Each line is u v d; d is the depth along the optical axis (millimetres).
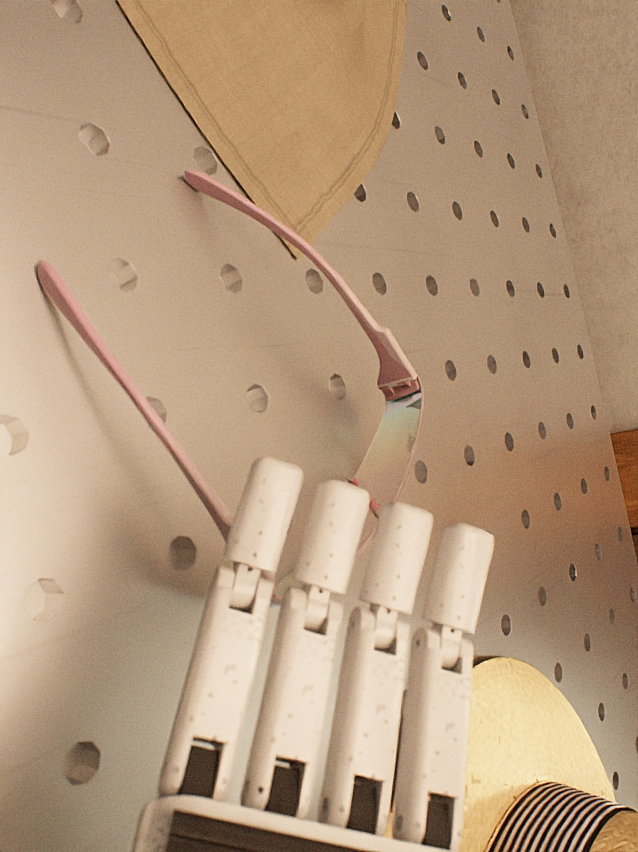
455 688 180
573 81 717
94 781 207
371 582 185
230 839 133
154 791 221
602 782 436
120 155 253
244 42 314
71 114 240
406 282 383
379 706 171
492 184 488
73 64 244
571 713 433
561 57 722
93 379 230
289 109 330
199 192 279
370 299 355
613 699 497
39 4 238
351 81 371
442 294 410
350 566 183
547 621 440
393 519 189
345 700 172
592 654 482
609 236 711
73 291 230
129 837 212
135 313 247
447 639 188
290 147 326
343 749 164
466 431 404
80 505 219
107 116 252
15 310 214
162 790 148
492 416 430
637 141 682
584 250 730
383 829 158
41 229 225
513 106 544
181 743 151
